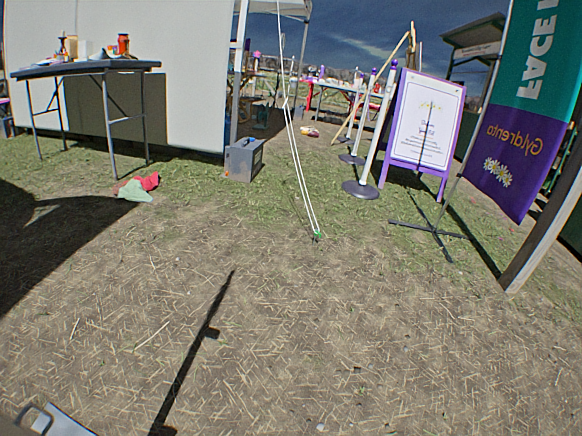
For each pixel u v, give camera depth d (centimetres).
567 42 45.7
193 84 144.9
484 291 94.9
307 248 108.8
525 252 87.4
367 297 87.0
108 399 41.9
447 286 96.4
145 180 129.1
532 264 85.1
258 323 71.6
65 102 164.3
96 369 47.2
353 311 80.5
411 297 88.9
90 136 197.0
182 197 131.7
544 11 53.0
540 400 45.9
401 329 75.0
